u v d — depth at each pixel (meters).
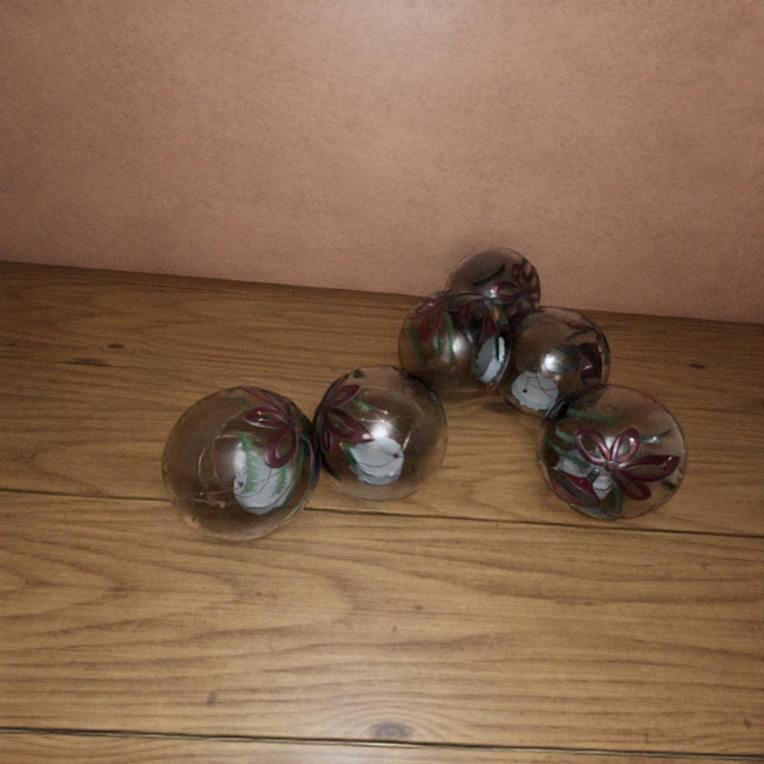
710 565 0.459
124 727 0.329
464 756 0.333
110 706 0.337
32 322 0.635
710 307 0.771
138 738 0.326
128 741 0.323
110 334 0.631
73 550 0.415
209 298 0.711
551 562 0.447
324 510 0.471
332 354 0.641
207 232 0.690
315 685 0.357
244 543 0.434
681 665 0.390
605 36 0.501
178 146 0.598
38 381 0.558
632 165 0.602
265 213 0.665
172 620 0.381
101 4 0.491
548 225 0.668
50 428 0.510
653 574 0.447
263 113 0.567
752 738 0.357
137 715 0.334
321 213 0.663
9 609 0.377
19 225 0.689
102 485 0.465
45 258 0.731
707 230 0.668
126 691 0.344
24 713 0.329
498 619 0.404
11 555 0.408
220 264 0.731
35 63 0.533
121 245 0.710
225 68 0.532
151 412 0.538
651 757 0.343
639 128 0.569
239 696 0.348
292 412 0.402
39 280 0.706
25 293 0.680
